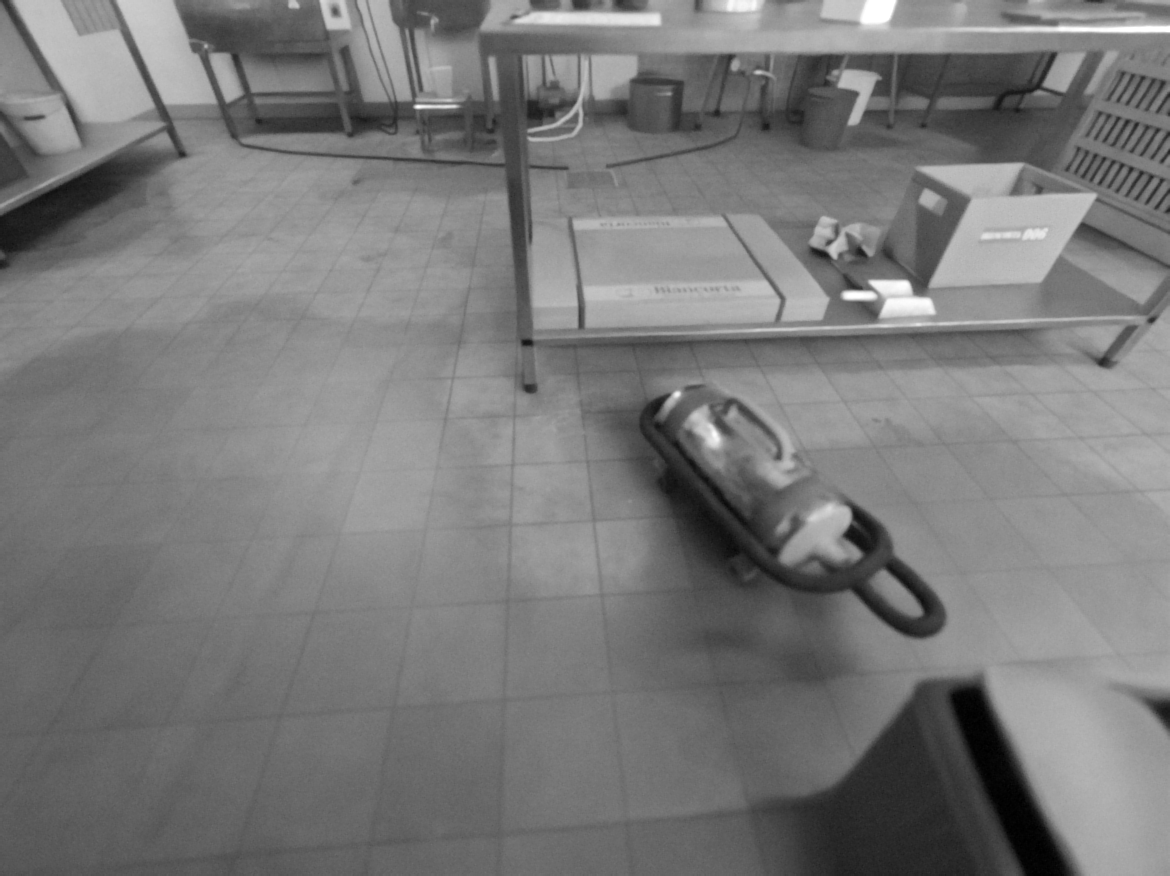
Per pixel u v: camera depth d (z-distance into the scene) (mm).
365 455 1434
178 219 2652
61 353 1785
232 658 1026
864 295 1578
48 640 1051
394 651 1038
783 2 1523
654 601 1119
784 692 983
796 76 4266
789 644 1051
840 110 3424
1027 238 1640
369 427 1518
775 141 3747
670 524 1267
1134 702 553
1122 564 1190
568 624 1080
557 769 890
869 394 1637
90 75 3453
